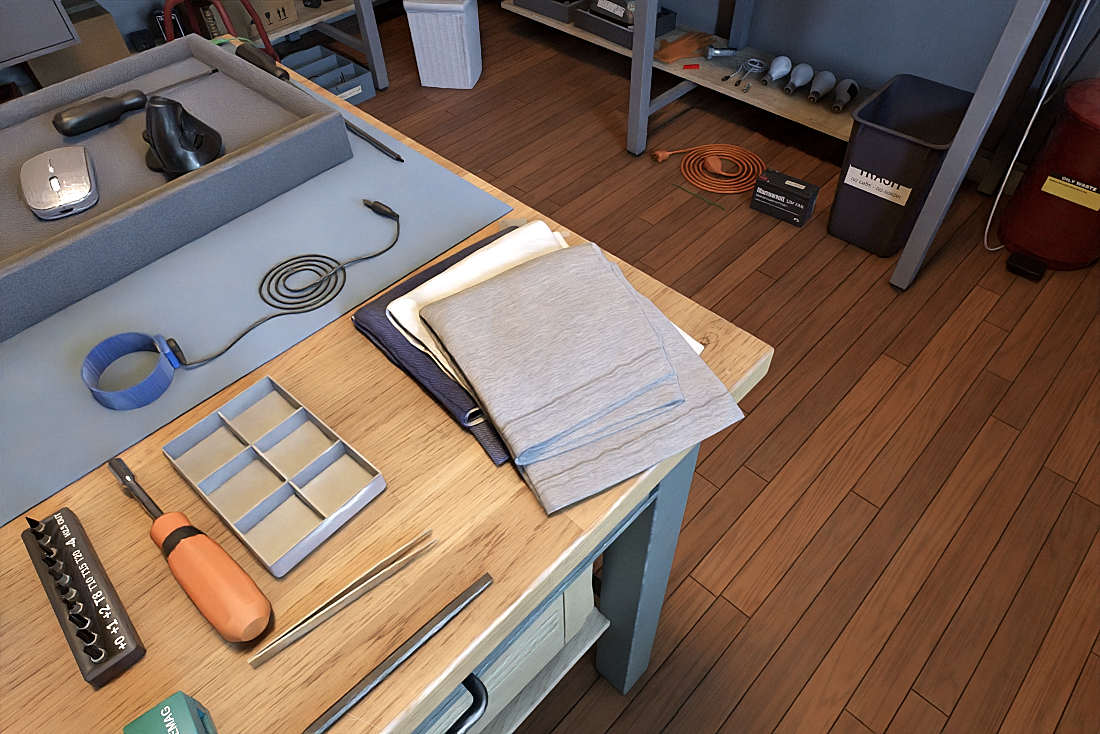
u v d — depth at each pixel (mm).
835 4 1951
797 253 1755
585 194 1948
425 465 461
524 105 2289
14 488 456
